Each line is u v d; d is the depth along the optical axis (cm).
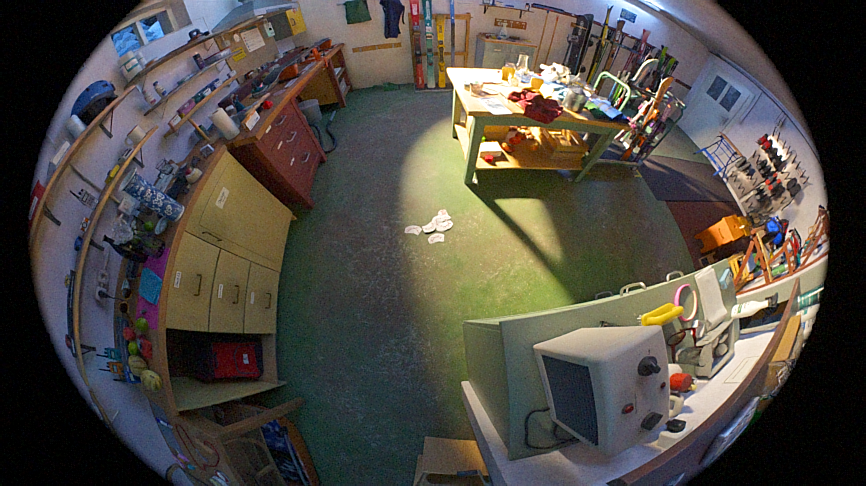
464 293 132.0
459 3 143.2
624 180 174.1
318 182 177.7
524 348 41.4
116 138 33.4
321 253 146.7
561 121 110.8
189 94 73.3
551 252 142.5
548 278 134.0
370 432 88.2
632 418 13.7
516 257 141.8
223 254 83.2
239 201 96.6
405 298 131.5
